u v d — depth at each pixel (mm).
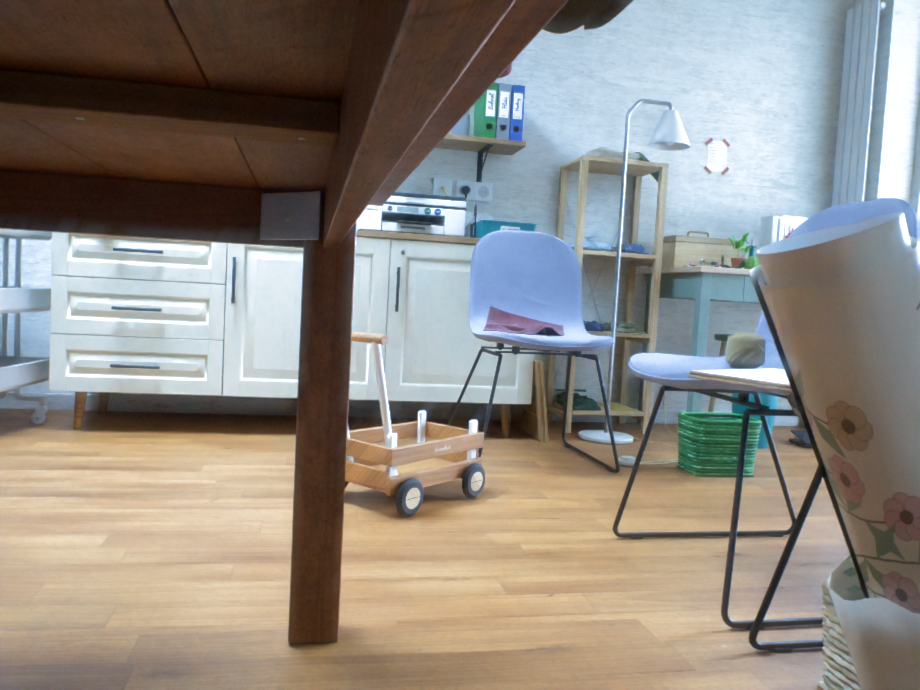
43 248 3049
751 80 3606
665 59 3511
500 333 2365
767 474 2633
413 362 2886
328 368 1158
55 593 1321
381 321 2848
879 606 564
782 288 525
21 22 432
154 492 1988
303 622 1182
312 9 390
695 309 3103
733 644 1273
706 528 1944
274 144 773
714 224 3628
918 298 502
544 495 2187
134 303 2670
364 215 2896
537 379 2966
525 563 1614
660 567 1634
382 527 1806
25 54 496
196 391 2735
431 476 1990
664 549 1757
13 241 3025
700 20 3530
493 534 1800
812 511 2166
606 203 3511
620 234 3079
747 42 3587
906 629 541
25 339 3063
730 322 3687
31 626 1191
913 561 540
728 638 1295
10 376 2515
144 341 2685
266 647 1172
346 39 435
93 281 2635
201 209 1129
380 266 2830
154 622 1234
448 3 156
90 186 1096
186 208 1125
